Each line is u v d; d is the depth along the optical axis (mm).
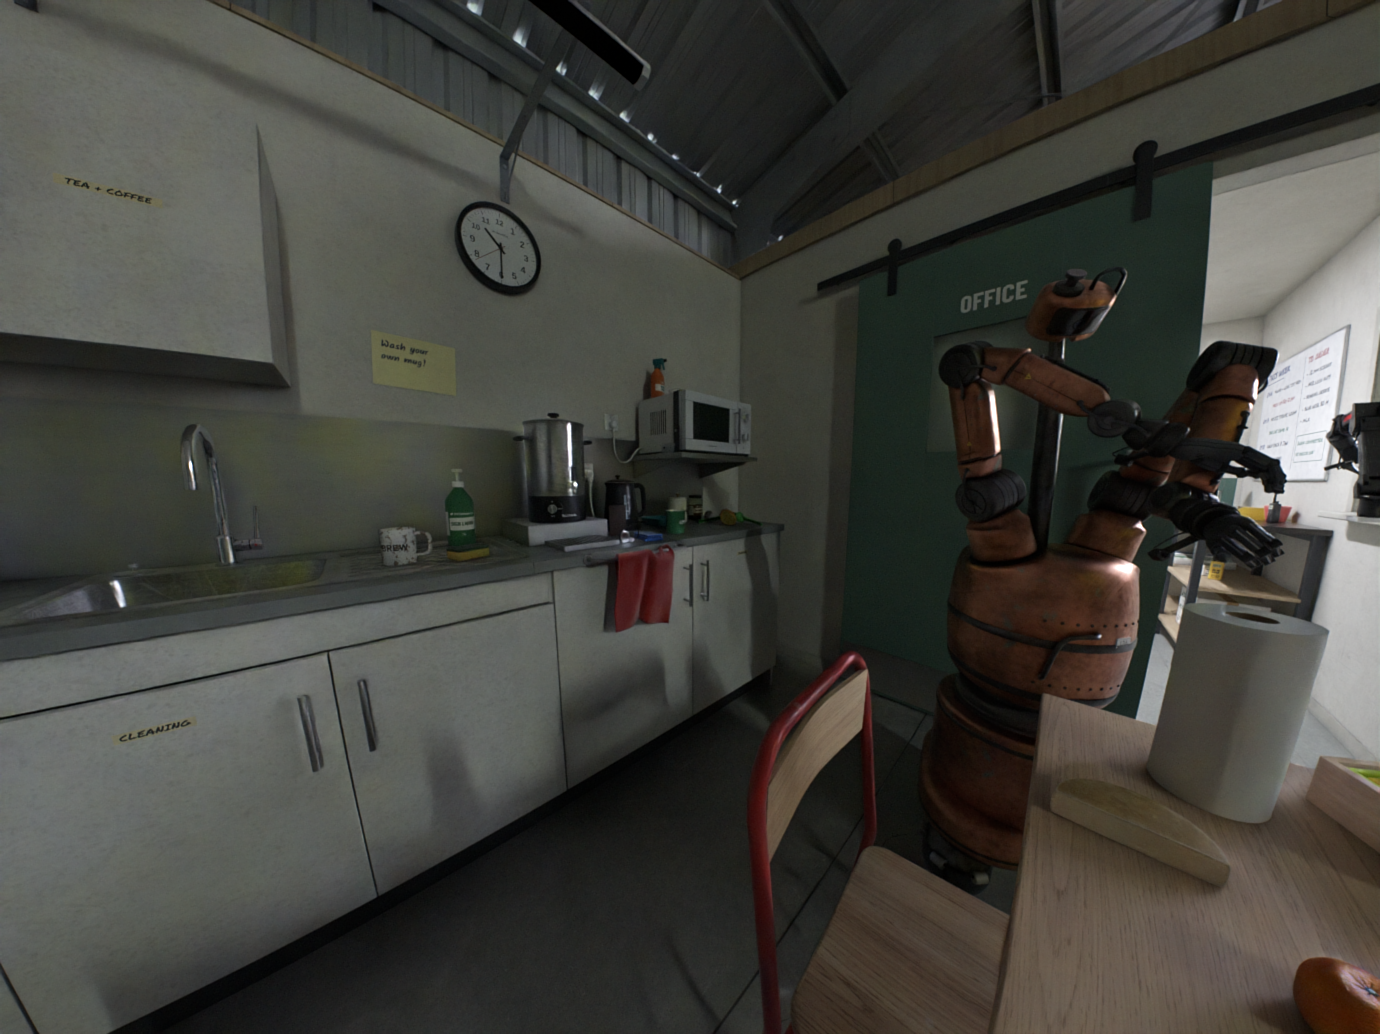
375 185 1087
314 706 711
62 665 498
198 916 602
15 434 692
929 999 424
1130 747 484
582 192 1546
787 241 2014
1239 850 325
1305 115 799
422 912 879
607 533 1403
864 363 1755
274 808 675
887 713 1715
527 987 743
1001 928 497
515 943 824
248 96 875
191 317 705
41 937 471
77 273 594
